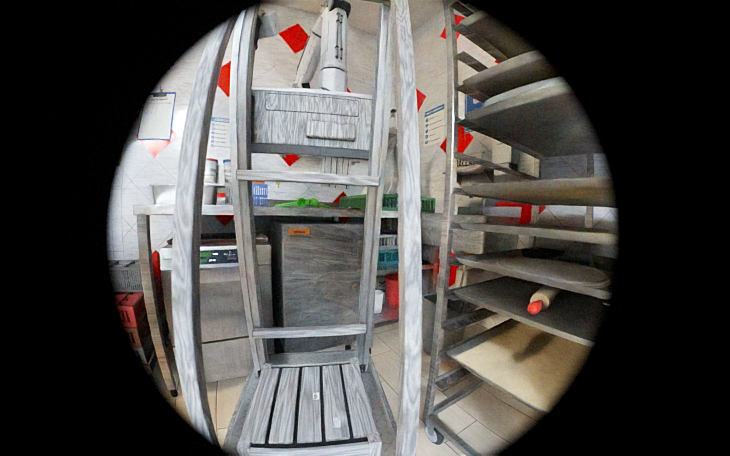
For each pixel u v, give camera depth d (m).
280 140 0.678
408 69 0.454
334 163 1.669
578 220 0.851
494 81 0.552
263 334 0.760
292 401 0.581
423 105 1.662
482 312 0.797
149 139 1.133
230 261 0.954
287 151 0.695
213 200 1.059
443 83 1.474
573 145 0.676
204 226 1.364
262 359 0.830
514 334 0.811
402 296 0.436
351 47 1.693
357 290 1.270
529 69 0.465
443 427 0.672
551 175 0.943
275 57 1.434
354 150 0.731
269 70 1.430
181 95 1.193
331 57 0.721
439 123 1.529
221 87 1.304
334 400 0.596
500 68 0.500
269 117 0.652
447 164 0.650
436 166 1.580
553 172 0.934
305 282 1.117
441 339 0.702
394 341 1.485
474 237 0.975
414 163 0.442
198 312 0.375
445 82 1.458
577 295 0.649
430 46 1.545
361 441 0.477
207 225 1.372
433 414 0.731
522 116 0.536
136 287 0.947
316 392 0.623
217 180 1.368
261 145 0.675
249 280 0.729
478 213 1.289
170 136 1.194
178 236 0.353
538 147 0.763
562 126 0.548
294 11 1.432
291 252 1.067
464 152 1.369
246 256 0.710
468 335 1.369
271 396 0.592
